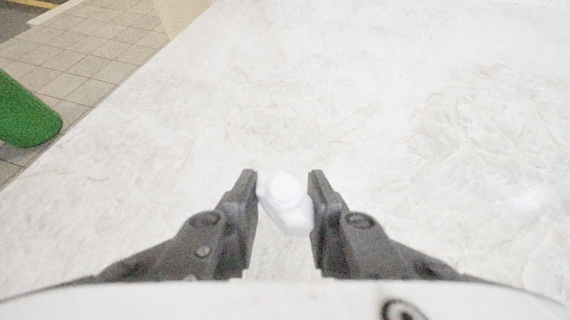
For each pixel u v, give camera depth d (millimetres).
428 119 307
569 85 353
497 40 428
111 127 292
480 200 240
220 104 319
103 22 2024
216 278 64
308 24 454
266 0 515
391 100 328
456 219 228
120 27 1978
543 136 293
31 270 197
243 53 392
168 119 301
